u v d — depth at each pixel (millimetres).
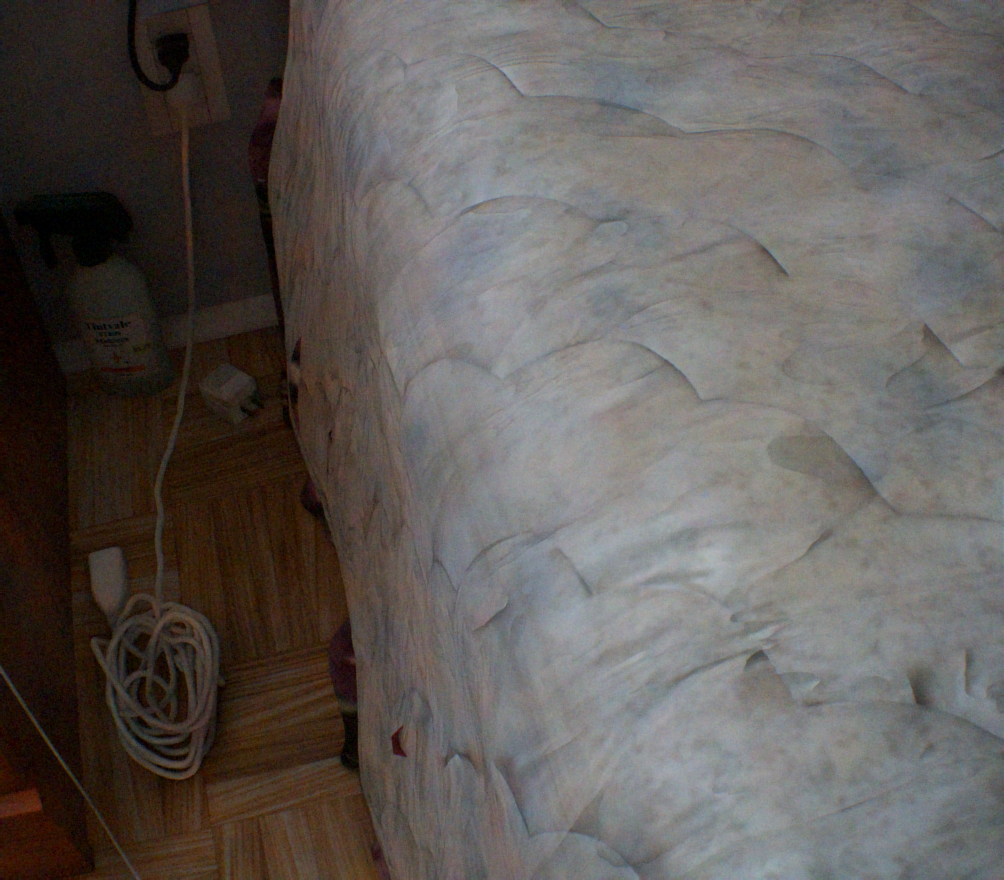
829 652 313
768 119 482
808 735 299
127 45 968
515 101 496
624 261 421
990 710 298
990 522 340
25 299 1041
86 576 998
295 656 935
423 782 518
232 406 1088
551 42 526
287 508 1036
